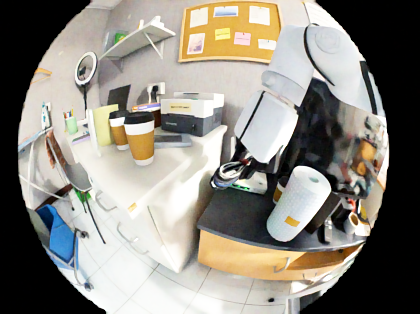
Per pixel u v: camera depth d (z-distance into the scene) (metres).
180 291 0.391
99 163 0.239
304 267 0.266
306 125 0.324
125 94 0.637
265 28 0.335
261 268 0.346
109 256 0.477
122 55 0.687
